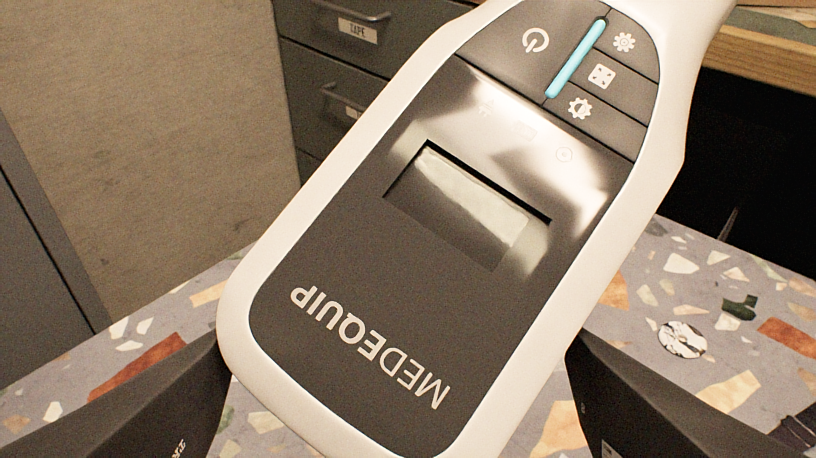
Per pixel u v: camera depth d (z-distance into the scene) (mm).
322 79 1141
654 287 533
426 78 120
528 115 116
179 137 1135
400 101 119
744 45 589
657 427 88
